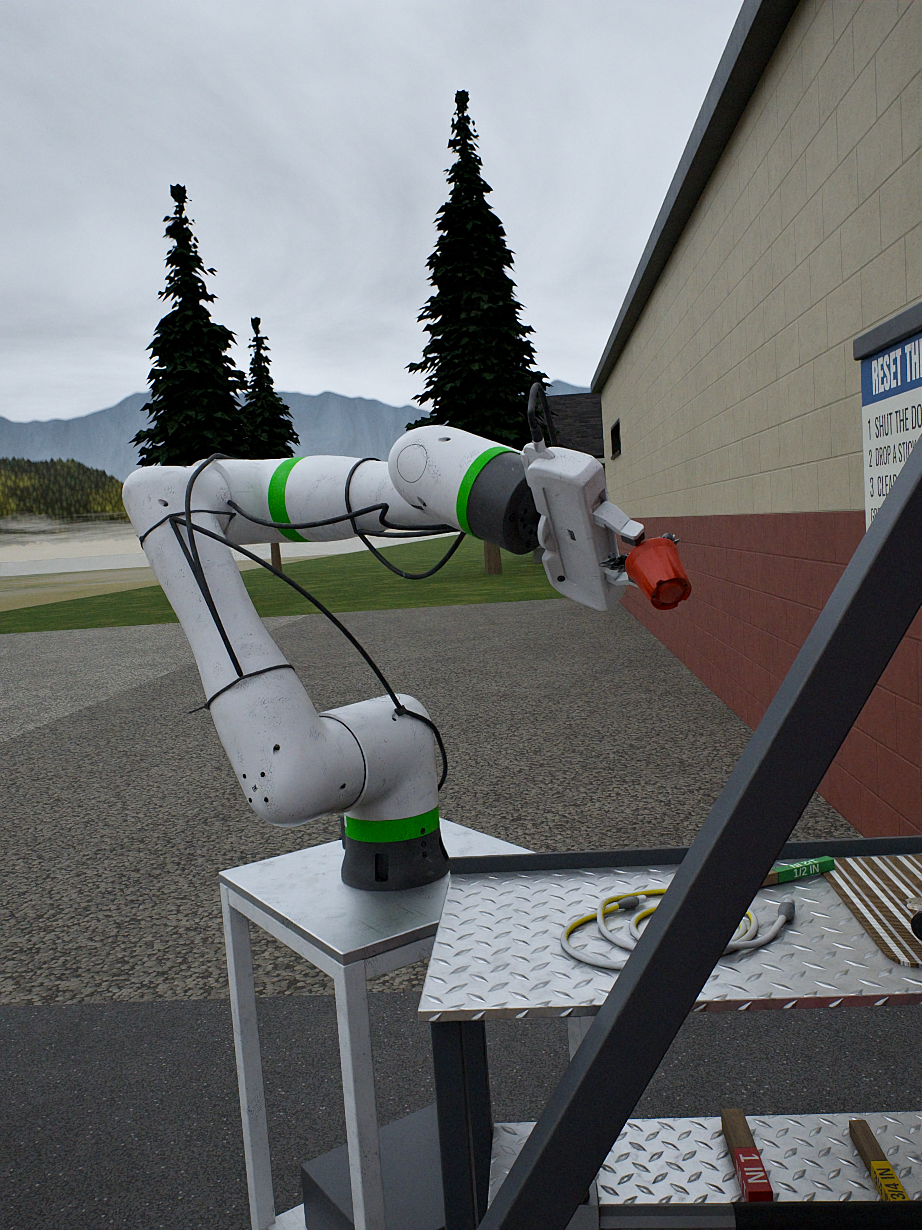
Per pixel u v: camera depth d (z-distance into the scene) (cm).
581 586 107.7
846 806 393.4
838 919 100.3
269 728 122.4
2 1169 206.8
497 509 103.7
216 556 130.3
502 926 104.3
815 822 394.7
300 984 282.9
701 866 78.1
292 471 140.0
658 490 922.4
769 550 496.6
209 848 415.0
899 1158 112.0
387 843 136.2
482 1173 121.2
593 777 486.1
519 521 104.8
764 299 474.6
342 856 151.6
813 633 79.6
